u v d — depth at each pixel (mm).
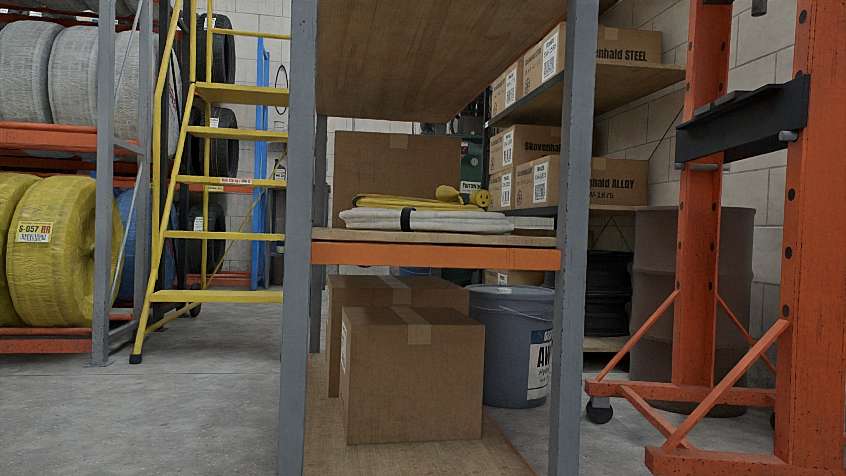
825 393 1131
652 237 1912
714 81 1696
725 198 2275
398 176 1540
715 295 1665
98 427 1546
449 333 1189
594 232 3380
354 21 1054
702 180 1703
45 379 1985
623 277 2654
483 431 1258
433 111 1824
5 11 4297
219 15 4649
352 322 1175
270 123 5277
